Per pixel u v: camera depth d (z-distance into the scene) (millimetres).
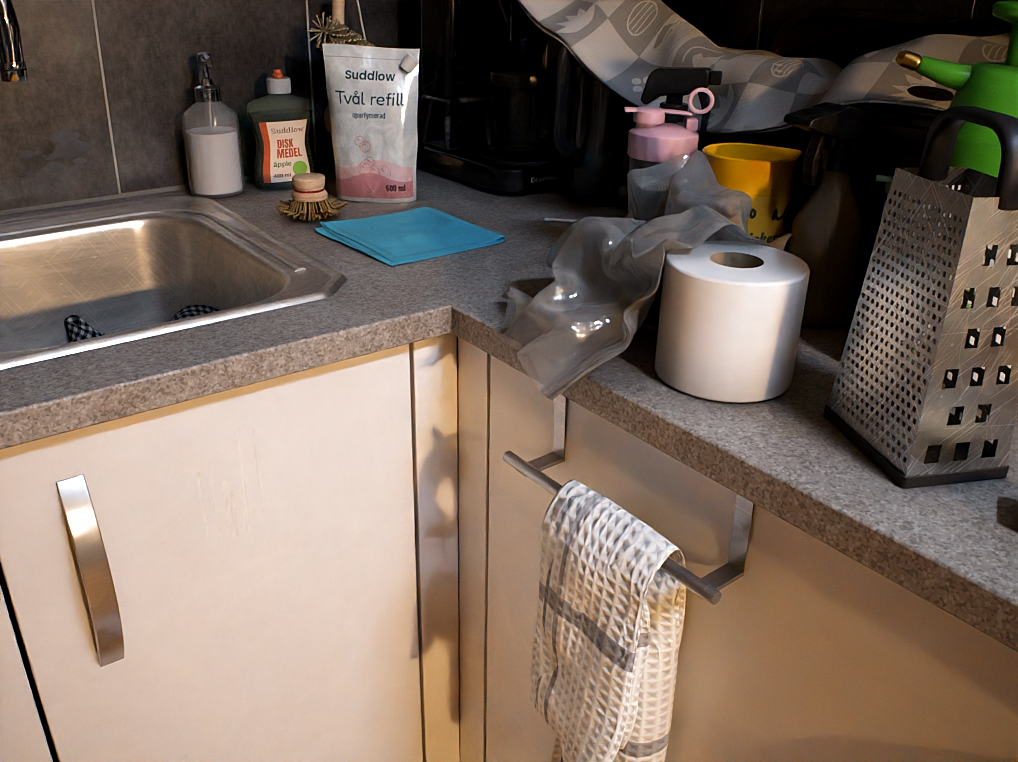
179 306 1182
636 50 1123
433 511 994
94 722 823
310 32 1323
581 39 1121
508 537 943
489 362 896
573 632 737
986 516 556
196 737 903
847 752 635
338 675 994
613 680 703
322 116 1383
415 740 1115
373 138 1190
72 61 1143
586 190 1226
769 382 690
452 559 1040
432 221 1133
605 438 773
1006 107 625
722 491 675
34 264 1073
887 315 600
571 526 722
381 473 930
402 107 1177
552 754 982
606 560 694
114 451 745
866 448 622
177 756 897
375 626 1002
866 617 594
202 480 805
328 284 906
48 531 733
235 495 832
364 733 1054
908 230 613
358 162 1206
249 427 816
